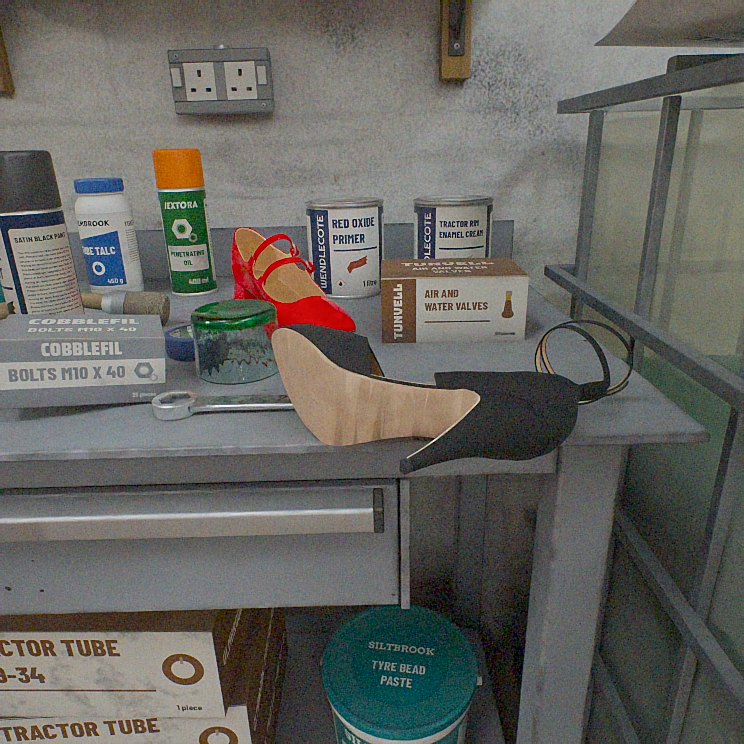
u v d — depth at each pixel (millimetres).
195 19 857
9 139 912
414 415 381
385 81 889
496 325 599
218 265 951
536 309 719
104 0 847
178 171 771
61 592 498
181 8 852
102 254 793
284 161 929
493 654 1294
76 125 906
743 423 482
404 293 589
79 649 639
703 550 538
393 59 879
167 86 888
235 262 728
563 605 507
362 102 899
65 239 548
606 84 895
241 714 690
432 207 751
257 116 905
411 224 931
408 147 924
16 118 902
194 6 851
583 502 469
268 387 502
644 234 635
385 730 732
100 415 456
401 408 379
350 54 876
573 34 870
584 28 867
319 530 442
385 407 379
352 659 838
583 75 890
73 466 457
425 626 893
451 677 806
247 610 779
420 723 743
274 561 489
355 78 887
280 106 900
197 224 804
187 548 483
